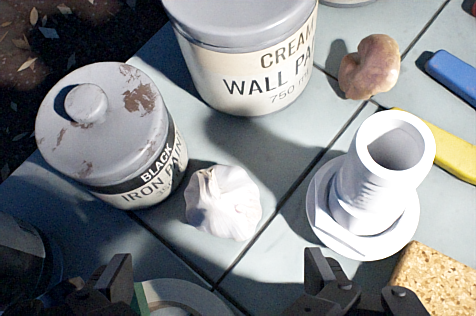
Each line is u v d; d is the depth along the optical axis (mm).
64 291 217
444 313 280
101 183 284
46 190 368
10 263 271
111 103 292
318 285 174
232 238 317
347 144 360
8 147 857
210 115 381
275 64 306
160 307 316
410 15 402
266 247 334
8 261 269
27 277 290
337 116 370
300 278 324
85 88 272
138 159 277
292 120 372
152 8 955
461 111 362
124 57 912
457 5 401
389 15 404
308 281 197
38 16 977
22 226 300
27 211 362
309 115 373
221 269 331
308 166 357
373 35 352
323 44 398
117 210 356
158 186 325
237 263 332
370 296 166
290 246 333
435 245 324
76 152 281
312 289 188
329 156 357
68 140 285
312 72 388
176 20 278
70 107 267
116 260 193
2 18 985
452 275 288
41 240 315
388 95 373
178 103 388
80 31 948
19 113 884
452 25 394
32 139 858
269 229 339
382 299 157
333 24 405
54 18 970
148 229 351
